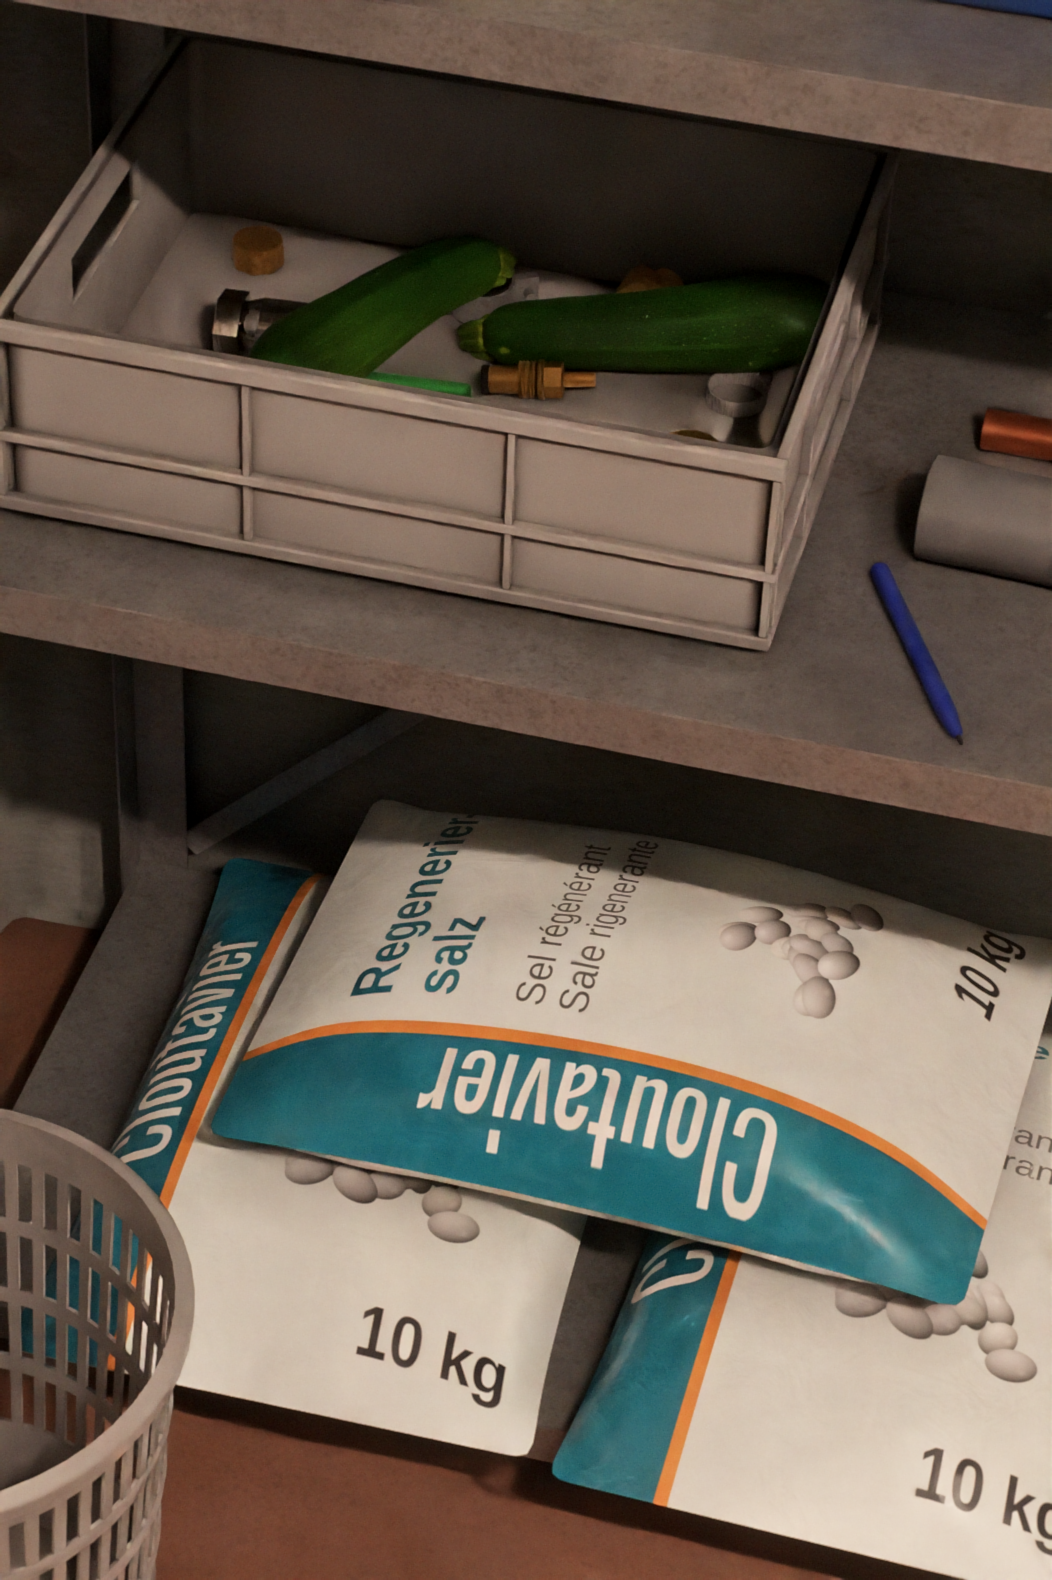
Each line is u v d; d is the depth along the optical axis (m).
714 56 1.643
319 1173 2.249
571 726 1.896
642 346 2.037
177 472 1.925
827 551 1.979
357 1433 2.328
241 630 1.913
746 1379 2.171
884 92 1.633
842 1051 2.202
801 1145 2.158
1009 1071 2.259
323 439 1.896
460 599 1.938
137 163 2.063
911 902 2.463
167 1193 2.254
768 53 1.645
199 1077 2.311
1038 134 1.627
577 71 1.665
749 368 2.047
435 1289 2.217
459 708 1.908
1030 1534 2.131
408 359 2.075
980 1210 2.182
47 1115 2.408
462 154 2.112
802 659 1.911
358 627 1.918
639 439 1.842
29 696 2.544
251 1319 2.214
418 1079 2.201
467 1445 2.186
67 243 1.970
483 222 2.136
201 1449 2.314
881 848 2.441
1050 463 2.044
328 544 1.937
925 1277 2.141
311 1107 2.214
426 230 2.149
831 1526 2.142
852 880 2.463
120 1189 2.062
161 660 1.938
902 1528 2.136
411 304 2.015
